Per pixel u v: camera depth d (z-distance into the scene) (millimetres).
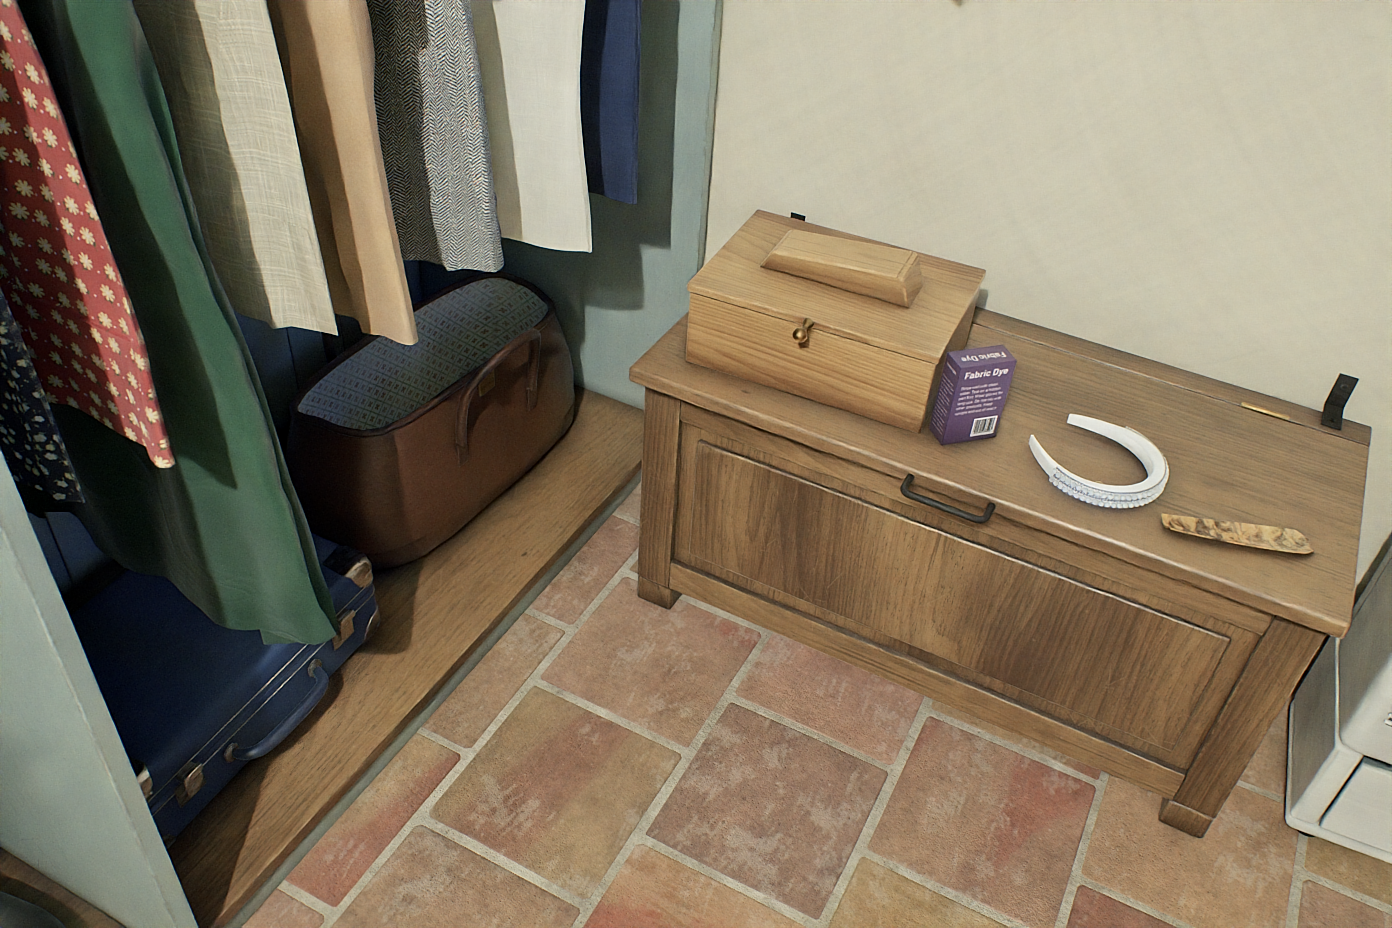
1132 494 1330
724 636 1753
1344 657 1505
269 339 1851
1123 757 1510
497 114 1360
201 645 1416
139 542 1317
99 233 869
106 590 1476
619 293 1949
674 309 1913
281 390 1918
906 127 1593
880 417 1435
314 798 1422
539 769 1549
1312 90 1339
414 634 1635
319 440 1609
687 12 1609
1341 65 1312
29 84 813
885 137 1615
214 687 1369
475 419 1729
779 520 1569
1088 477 1381
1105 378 1546
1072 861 1493
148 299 1007
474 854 1446
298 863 1420
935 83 1540
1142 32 1389
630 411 2066
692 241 1820
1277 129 1379
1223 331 1544
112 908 1269
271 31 965
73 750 1036
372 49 1078
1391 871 1512
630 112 1435
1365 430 1492
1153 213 1501
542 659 1695
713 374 1496
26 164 867
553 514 1845
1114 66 1425
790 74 1630
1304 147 1376
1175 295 1547
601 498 1882
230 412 1070
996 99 1514
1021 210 1582
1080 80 1453
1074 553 1368
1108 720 1492
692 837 1485
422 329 1883
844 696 1678
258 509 1151
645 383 1498
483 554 1766
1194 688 1400
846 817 1522
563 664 1690
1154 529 1316
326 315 1137
